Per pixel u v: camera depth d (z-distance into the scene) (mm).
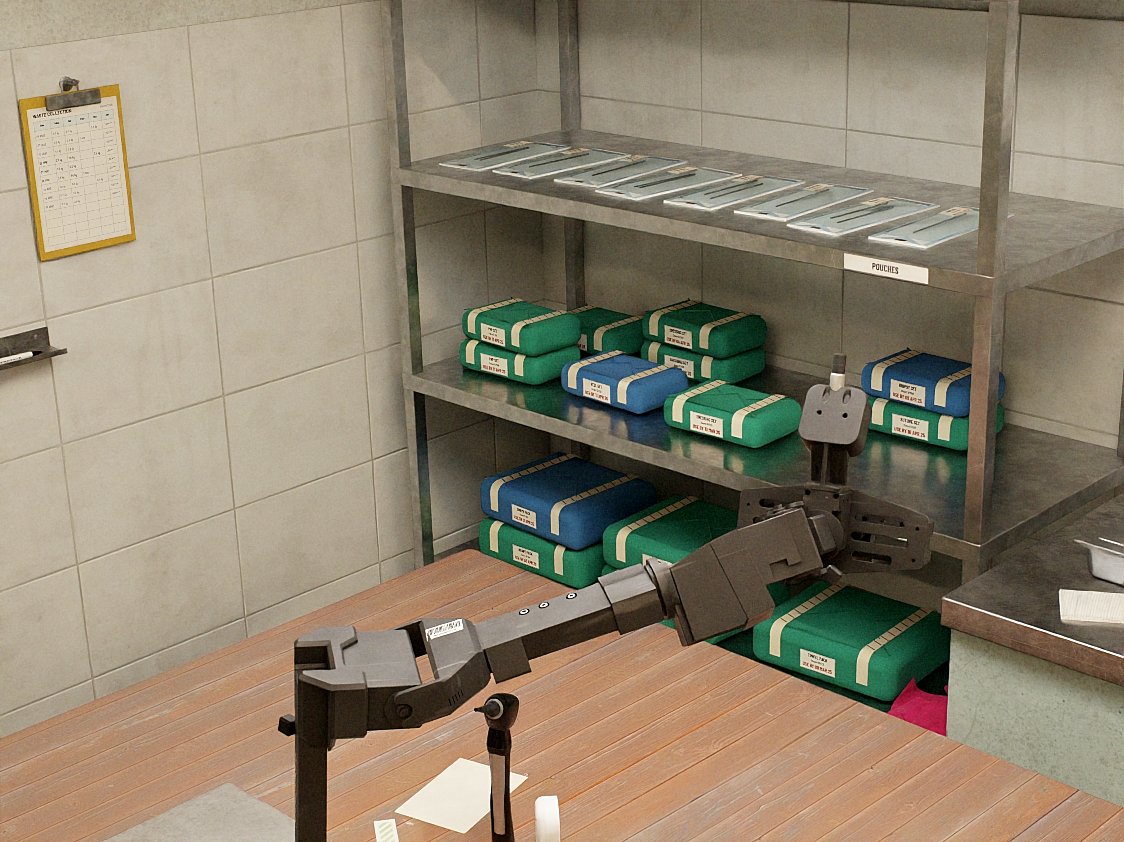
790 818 1890
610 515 3084
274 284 2977
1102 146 2544
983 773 1963
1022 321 2710
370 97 3038
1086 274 2614
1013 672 2131
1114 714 2046
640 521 2984
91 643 2870
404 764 2020
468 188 2862
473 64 3188
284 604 3142
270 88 2887
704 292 3150
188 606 2992
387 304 3164
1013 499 2482
